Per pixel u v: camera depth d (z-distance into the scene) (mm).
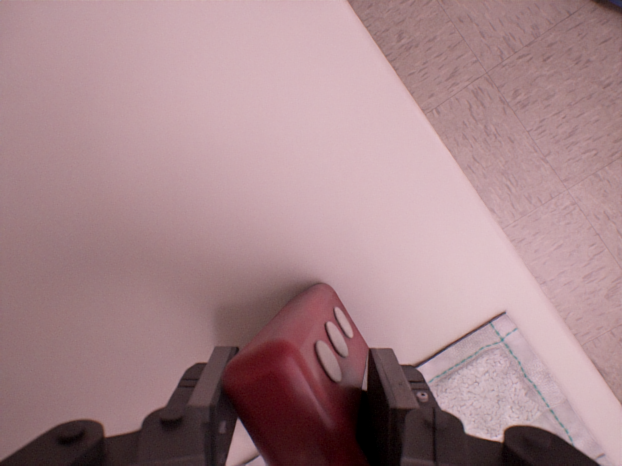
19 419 226
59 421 222
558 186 999
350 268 190
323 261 192
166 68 198
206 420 106
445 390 185
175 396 117
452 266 183
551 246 1011
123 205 207
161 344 209
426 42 1026
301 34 186
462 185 180
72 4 204
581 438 177
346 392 126
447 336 185
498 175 1020
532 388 179
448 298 184
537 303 178
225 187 197
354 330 176
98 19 202
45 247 216
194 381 125
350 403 124
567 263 1007
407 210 184
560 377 178
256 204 195
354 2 1048
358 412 126
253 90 192
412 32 1030
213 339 204
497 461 93
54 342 219
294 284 195
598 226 990
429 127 181
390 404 106
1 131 215
